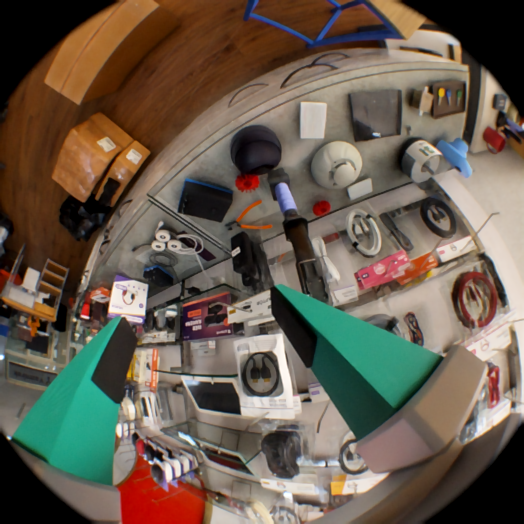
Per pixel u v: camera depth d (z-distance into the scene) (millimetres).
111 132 650
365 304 407
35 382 1560
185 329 523
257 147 252
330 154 313
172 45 346
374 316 265
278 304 62
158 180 373
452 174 348
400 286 366
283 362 315
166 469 324
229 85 681
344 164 325
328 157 320
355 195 454
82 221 1026
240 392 333
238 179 361
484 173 242
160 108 712
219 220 450
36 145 392
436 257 338
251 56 512
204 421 515
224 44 417
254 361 345
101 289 752
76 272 2094
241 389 333
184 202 370
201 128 416
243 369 350
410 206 404
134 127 763
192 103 747
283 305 57
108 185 771
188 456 439
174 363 709
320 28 300
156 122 793
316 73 220
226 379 424
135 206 488
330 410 353
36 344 2126
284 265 604
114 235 564
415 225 399
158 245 524
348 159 315
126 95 535
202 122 487
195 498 308
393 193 469
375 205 496
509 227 168
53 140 480
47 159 564
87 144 507
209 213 422
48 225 1109
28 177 537
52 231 1209
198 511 241
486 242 231
